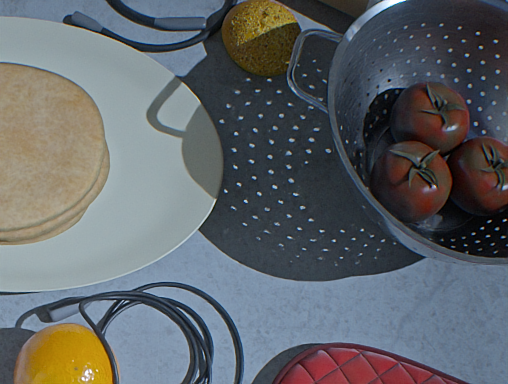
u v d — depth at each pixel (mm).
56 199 819
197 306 818
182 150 834
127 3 886
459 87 827
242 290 822
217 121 858
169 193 826
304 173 848
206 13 884
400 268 828
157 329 813
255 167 848
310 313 818
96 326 742
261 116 860
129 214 825
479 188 774
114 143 845
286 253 830
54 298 818
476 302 822
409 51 810
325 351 788
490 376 807
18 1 885
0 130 833
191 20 872
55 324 752
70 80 854
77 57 854
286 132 857
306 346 811
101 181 833
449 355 811
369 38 776
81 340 728
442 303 821
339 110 794
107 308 817
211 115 859
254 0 859
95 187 830
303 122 859
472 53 805
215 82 867
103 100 851
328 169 849
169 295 820
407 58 814
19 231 814
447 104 788
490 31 781
